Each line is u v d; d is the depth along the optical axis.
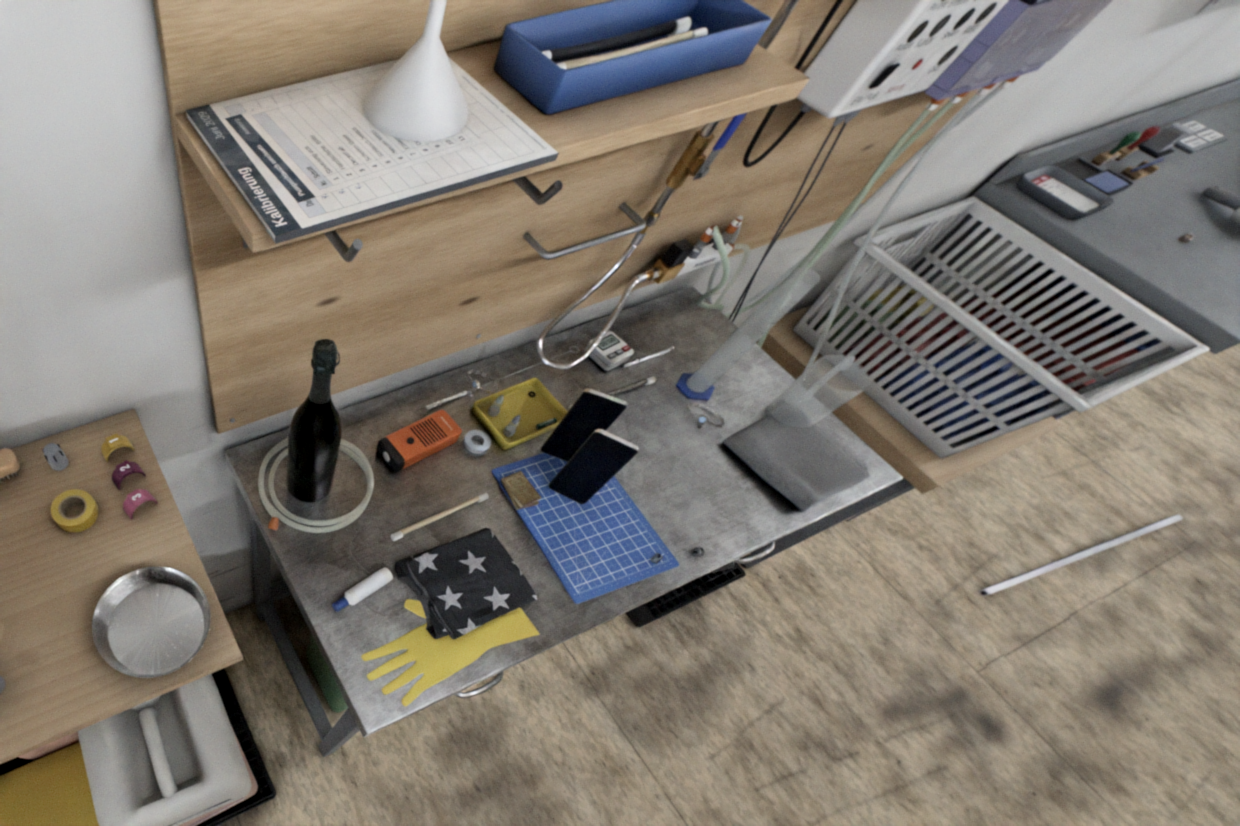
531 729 1.674
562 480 0.954
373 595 0.898
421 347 0.986
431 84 0.472
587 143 0.508
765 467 0.992
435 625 0.869
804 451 1.018
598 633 1.806
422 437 0.995
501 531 0.952
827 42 0.767
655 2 0.565
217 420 0.923
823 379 1.046
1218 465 2.126
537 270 0.937
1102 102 1.311
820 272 1.471
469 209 0.760
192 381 0.844
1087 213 1.309
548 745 1.655
